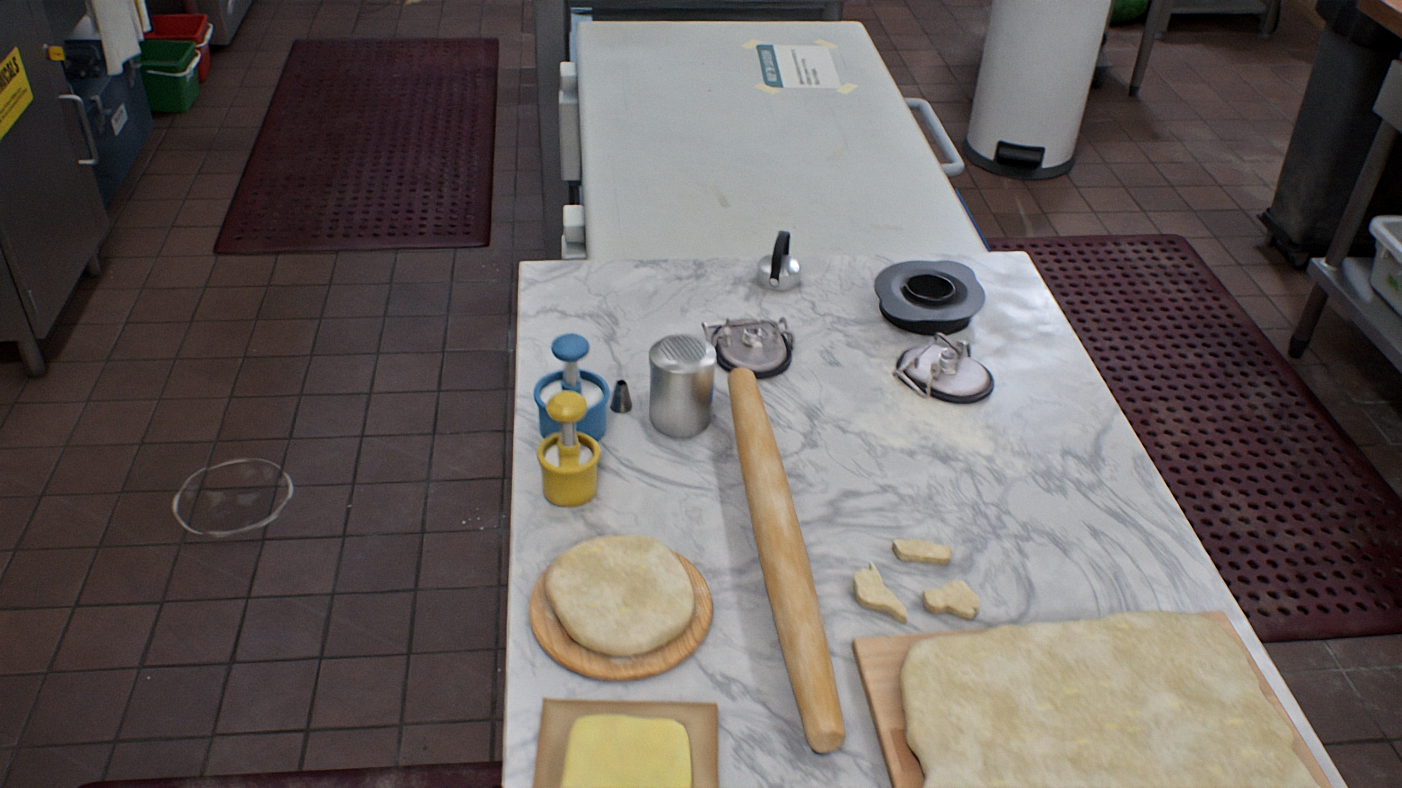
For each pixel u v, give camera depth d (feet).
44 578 7.599
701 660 3.535
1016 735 3.215
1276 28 15.835
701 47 7.527
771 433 4.186
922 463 4.277
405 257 10.773
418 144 12.443
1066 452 4.358
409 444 8.759
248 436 8.756
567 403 3.835
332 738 6.749
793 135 6.591
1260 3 15.877
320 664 7.158
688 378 4.162
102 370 9.313
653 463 4.220
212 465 8.495
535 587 3.685
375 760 6.649
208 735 6.735
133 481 8.332
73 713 6.810
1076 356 4.837
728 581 3.789
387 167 12.010
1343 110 10.175
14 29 8.583
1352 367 10.011
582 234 5.888
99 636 7.251
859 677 3.509
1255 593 7.867
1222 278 11.050
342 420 8.947
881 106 6.937
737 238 5.692
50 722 6.756
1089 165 12.765
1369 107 10.118
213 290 10.238
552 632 3.546
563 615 3.510
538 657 3.520
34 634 7.244
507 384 9.377
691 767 3.223
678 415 4.266
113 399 9.034
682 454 4.264
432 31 14.971
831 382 4.635
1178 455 8.941
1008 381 4.685
